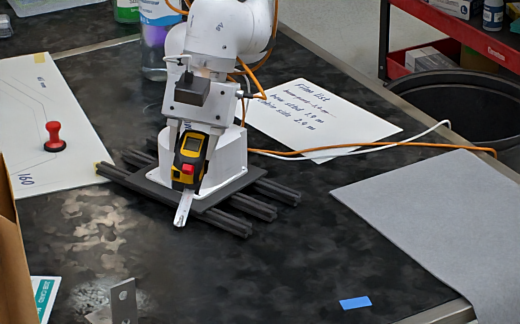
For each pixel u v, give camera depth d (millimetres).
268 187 2206
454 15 4022
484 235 2097
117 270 2023
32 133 2431
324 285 1982
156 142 2353
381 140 2400
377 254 2058
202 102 1760
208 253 2065
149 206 2196
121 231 2125
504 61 3690
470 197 2206
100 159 2338
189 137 1876
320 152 2360
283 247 2079
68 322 1900
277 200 2210
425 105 3487
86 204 2203
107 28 2885
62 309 1929
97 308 1932
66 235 2115
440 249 2062
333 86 2607
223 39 1816
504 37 3879
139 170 2246
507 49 3664
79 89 2606
